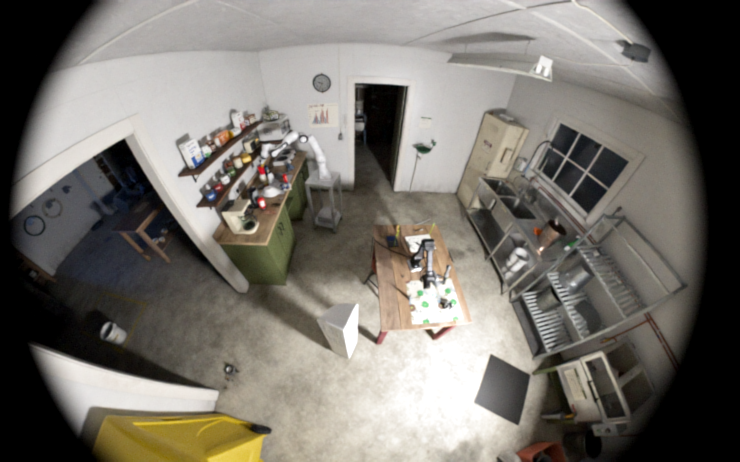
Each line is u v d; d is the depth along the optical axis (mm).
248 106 2167
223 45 1220
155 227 3108
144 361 1460
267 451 1131
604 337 1144
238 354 1754
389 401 1522
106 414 434
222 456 627
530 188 2327
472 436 1216
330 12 787
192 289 2252
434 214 3492
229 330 1932
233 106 1847
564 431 1025
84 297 1791
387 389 1604
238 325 1989
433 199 3829
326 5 671
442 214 3499
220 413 1299
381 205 3638
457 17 685
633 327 871
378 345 1928
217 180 1746
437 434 1273
